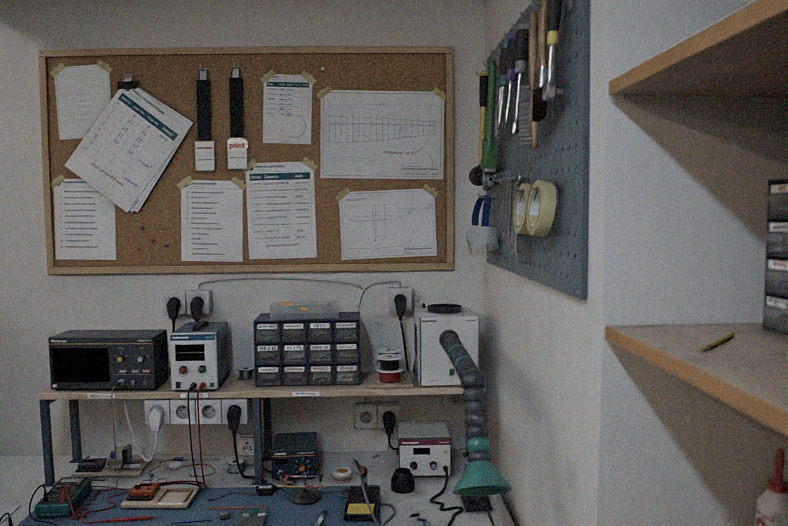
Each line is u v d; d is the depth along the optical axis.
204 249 1.990
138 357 1.758
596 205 1.035
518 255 1.390
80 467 1.865
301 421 2.059
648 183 1.000
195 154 1.959
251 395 1.778
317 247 2.004
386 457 2.000
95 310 2.006
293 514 1.613
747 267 1.017
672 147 0.997
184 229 1.983
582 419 1.113
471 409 1.309
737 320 1.024
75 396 1.760
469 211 2.025
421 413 2.072
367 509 1.597
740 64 0.761
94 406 2.030
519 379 1.580
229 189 1.978
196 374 1.771
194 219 1.981
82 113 1.943
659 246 1.009
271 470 1.901
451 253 2.015
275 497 1.712
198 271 1.990
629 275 1.011
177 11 1.943
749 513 1.052
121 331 1.853
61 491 1.640
